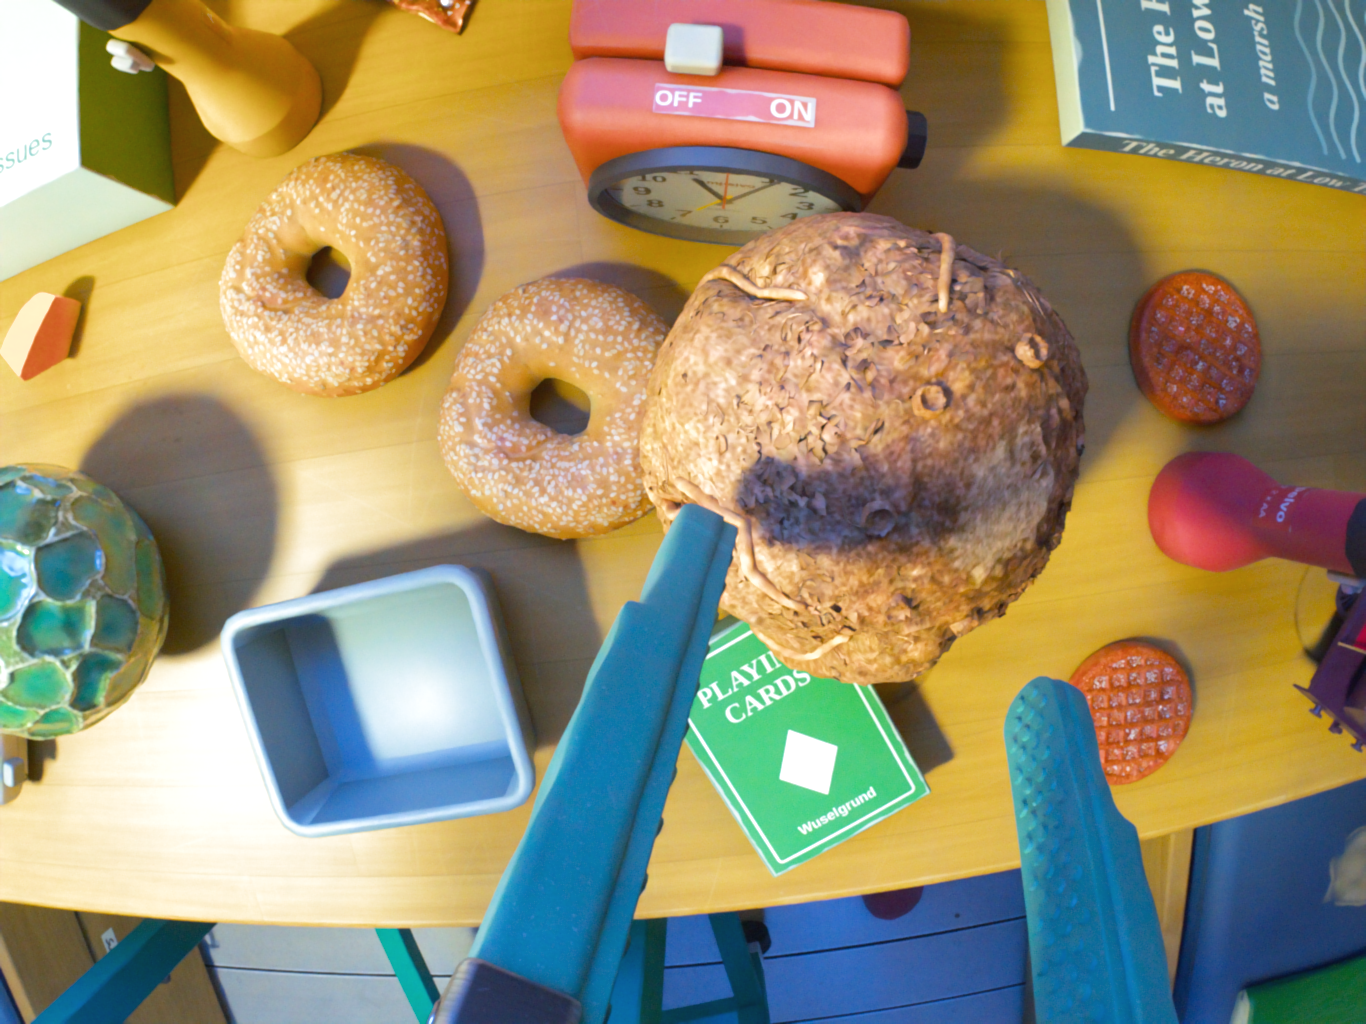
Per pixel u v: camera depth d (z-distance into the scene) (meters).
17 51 0.207
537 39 0.263
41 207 0.228
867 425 0.157
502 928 0.073
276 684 0.269
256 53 0.226
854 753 0.270
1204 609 0.281
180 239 0.273
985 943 1.108
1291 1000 0.644
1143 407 0.273
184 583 0.288
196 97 0.226
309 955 1.135
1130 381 0.272
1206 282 0.259
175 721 0.295
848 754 0.270
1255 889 0.657
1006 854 0.293
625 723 0.100
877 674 0.195
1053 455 0.170
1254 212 0.263
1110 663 0.276
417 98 0.266
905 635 0.183
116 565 0.229
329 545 0.285
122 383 0.280
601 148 0.193
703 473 0.177
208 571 0.287
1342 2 0.233
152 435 0.282
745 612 0.186
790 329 0.164
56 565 0.210
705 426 0.173
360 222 0.245
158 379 0.279
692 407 0.175
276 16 0.262
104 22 0.166
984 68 0.261
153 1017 0.953
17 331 0.256
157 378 0.279
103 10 0.161
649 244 0.271
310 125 0.265
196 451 0.282
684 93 0.181
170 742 0.296
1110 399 0.273
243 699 0.251
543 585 0.285
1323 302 0.266
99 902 0.307
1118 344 0.271
